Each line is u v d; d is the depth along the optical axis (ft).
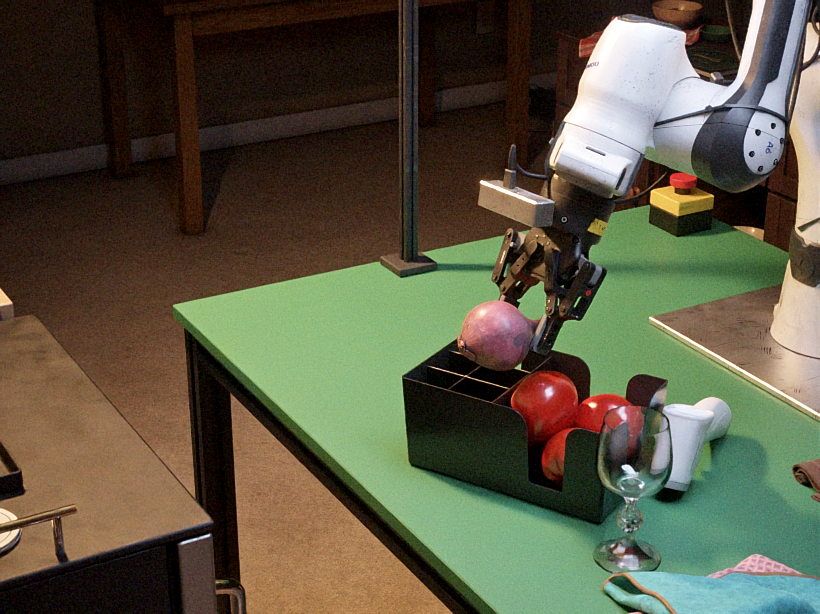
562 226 4.919
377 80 19.251
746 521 4.975
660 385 5.170
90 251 15.312
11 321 6.628
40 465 5.467
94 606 5.007
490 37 19.895
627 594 4.535
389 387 5.870
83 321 13.732
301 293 6.716
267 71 18.415
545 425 5.043
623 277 6.890
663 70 4.885
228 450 6.807
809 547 4.831
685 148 4.956
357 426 5.578
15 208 16.477
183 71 15.042
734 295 6.702
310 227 15.944
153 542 5.029
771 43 4.839
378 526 5.236
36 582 4.863
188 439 11.701
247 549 10.282
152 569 5.074
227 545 6.999
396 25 19.106
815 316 6.018
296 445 5.761
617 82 4.863
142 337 13.417
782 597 4.327
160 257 15.164
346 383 5.901
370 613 9.605
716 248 7.222
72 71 17.159
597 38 11.706
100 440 5.640
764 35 4.840
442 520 4.981
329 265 14.973
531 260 5.057
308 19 15.598
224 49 18.021
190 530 5.090
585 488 4.919
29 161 17.229
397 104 19.476
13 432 5.695
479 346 4.914
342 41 18.794
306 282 6.831
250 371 5.997
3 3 16.484
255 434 11.777
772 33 4.839
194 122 15.301
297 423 5.606
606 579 4.667
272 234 15.755
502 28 19.942
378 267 6.996
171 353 13.116
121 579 5.024
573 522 4.970
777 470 5.282
